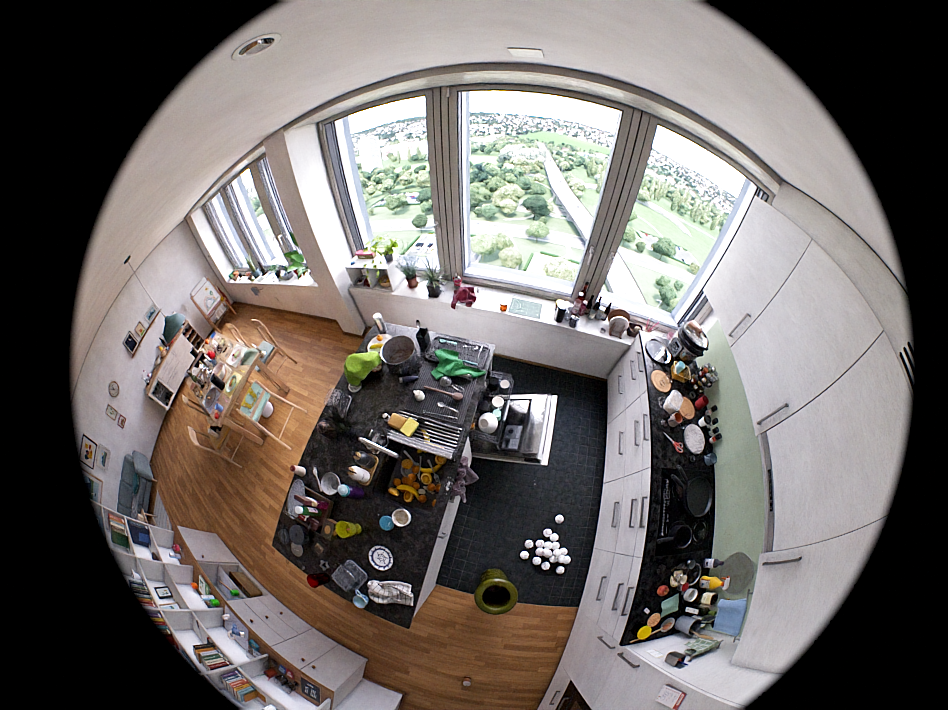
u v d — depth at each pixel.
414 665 0.906
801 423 0.408
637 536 1.101
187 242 1.589
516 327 2.310
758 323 0.769
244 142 0.490
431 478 1.340
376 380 1.502
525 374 2.637
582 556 1.607
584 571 1.523
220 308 2.706
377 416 1.364
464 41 0.277
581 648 0.858
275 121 0.494
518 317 2.168
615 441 1.924
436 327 2.609
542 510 1.862
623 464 1.651
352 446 1.245
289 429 2.096
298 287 2.512
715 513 0.982
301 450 1.988
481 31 0.212
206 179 0.569
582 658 0.761
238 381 1.559
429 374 1.542
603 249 1.711
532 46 0.301
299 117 0.659
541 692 0.728
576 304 2.106
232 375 1.589
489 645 1.115
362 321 2.810
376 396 1.438
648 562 0.889
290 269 2.065
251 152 0.767
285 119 0.561
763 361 0.721
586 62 0.352
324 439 1.247
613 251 1.694
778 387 0.593
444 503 1.117
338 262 2.089
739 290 0.926
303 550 0.841
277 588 1.059
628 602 0.816
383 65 0.375
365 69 0.361
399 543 0.973
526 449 1.729
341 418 1.221
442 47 0.310
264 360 2.055
